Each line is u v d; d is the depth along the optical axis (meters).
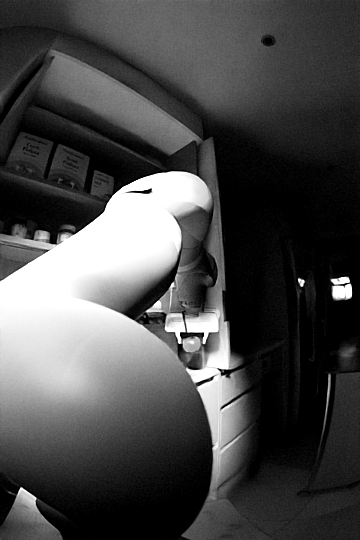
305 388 1.571
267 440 1.323
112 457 0.055
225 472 0.815
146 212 0.263
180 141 1.237
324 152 1.598
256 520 0.409
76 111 0.927
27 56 0.440
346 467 0.469
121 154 1.105
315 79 0.922
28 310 0.095
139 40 0.762
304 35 0.628
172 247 0.261
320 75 0.880
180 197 0.398
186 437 0.079
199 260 0.624
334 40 0.571
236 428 0.952
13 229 0.660
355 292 5.713
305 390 1.569
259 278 1.861
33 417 0.053
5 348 0.070
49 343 0.078
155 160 1.317
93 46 0.728
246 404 1.058
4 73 0.382
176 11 0.594
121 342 0.099
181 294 0.771
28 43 0.420
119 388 0.075
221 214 1.056
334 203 2.513
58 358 0.074
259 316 1.793
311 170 1.881
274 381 1.546
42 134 0.862
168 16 0.624
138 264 0.223
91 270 0.192
